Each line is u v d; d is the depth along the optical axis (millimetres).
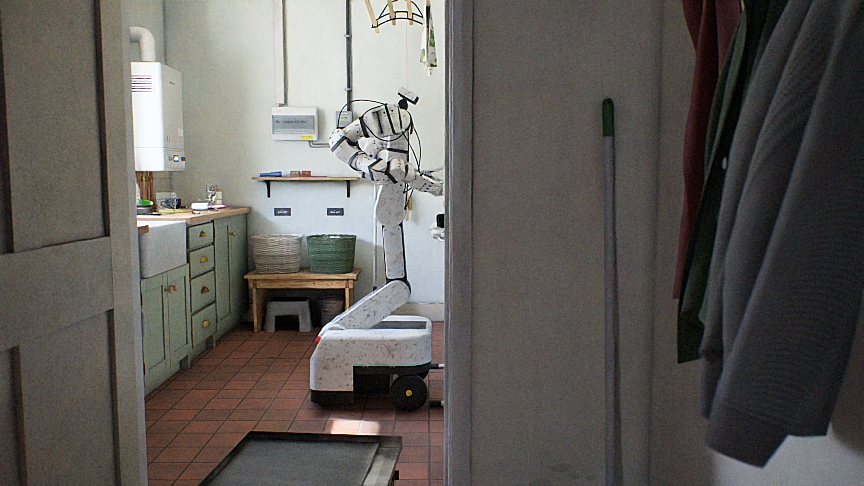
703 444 1503
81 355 1601
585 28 1772
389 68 5313
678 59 1650
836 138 738
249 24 5279
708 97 1228
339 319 3500
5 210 1325
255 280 5058
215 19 5274
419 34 5289
